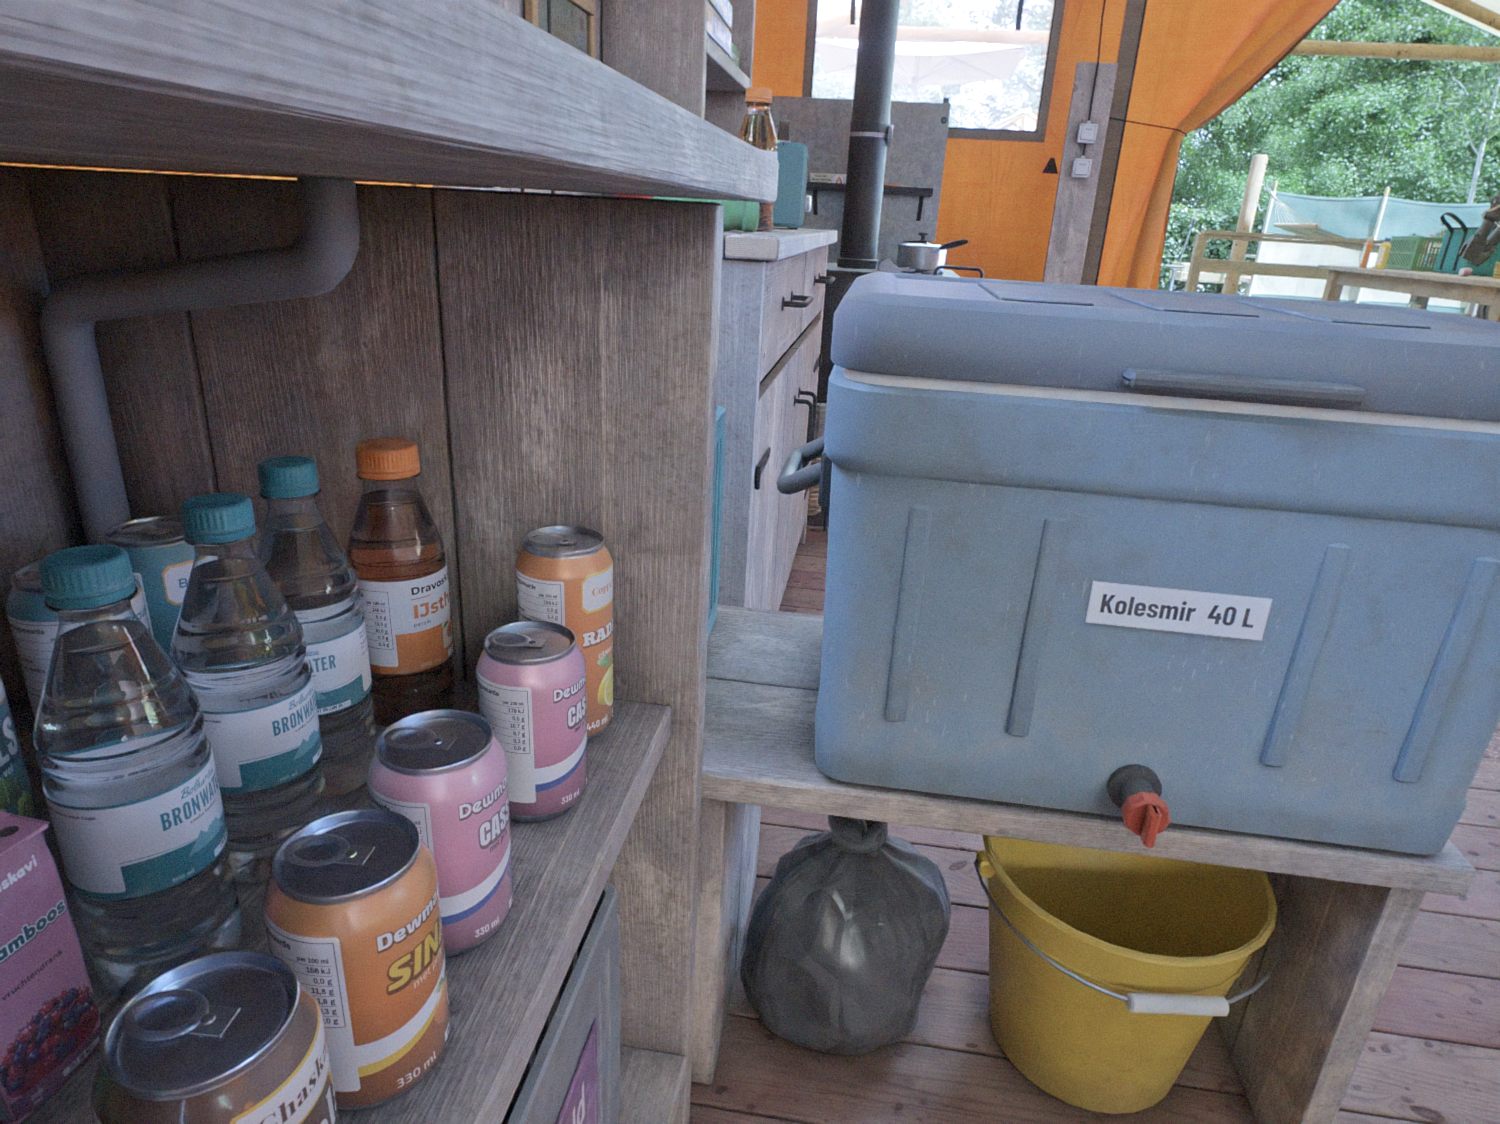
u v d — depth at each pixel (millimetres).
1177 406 636
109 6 87
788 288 1474
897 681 737
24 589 502
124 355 675
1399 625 667
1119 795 742
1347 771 717
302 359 656
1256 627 681
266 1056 280
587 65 220
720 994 949
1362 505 632
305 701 492
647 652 700
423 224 610
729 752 833
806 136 3502
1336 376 605
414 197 604
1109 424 637
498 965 460
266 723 472
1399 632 669
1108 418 636
